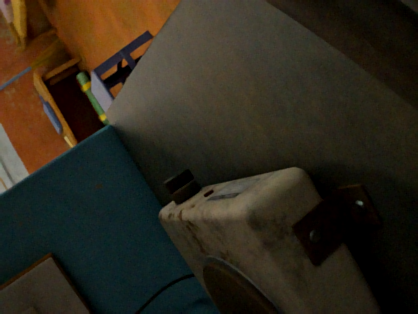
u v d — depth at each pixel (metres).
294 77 0.327
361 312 0.351
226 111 0.440
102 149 0.817
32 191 0.762
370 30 0.112
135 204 0.825
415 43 0.107
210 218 0.402
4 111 4.132
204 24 0.386
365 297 0.354
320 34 0.125
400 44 0.109
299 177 0.346
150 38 2.588
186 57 0.446
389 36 0.110
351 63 0.272
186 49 0.437
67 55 4.423
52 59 4.226
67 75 4.312
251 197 0.341
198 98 0.474
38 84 3.980
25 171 4.142
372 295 0.358
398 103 0.257
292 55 0.315
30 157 4.176
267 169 0.436
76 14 3.531
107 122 4.127
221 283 0.457
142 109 0.636
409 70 0.109
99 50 3.522
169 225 0.534
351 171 0.331
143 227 0.825
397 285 0.354
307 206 0.344
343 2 0.115
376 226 0.339
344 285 0.348
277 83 0.348
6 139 4.110
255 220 0.332
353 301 0.349
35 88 4.270
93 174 0.805
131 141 0.770
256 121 0.405
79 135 4.374
